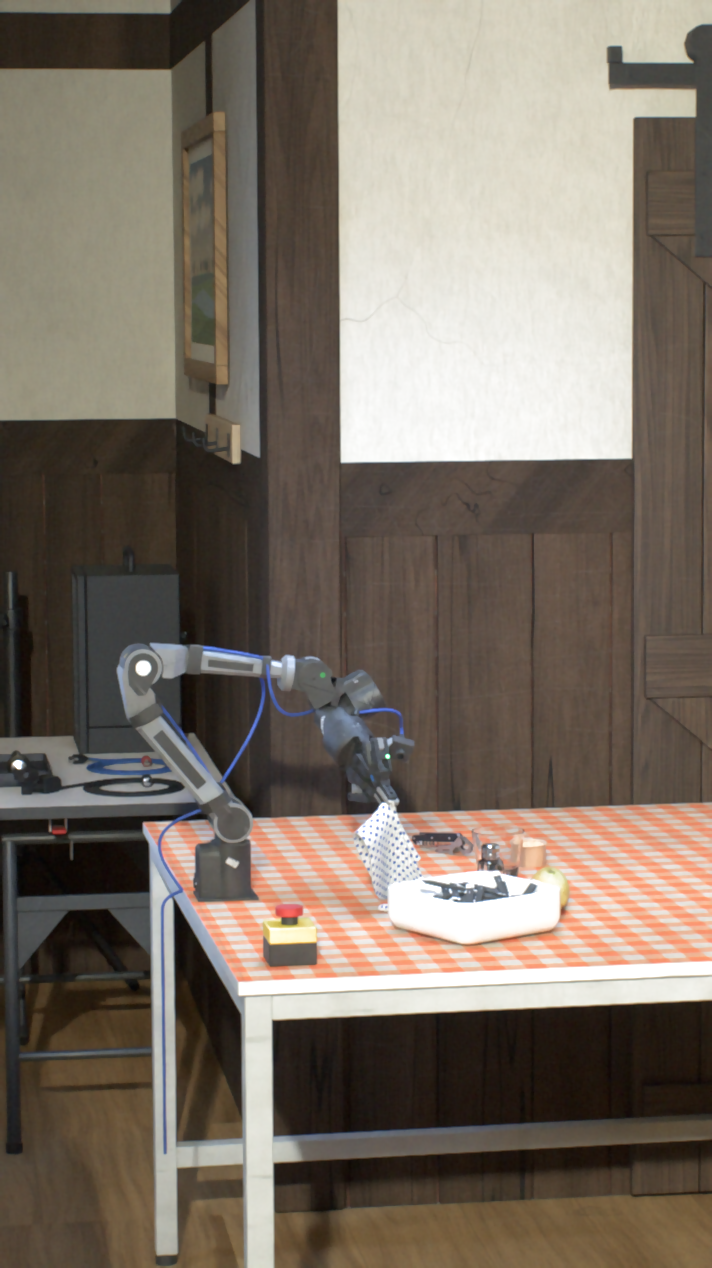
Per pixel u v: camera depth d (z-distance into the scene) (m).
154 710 4.769
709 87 5.731
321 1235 5.760
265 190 5.692
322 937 4.543
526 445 5.819
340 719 4.803
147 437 7.865
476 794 5.877
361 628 5.813
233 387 6.419
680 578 5.847
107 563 7.886
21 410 7.813
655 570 5.838
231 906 4.776
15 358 7.797
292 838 5.368
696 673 5.851
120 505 7.875
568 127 5.767
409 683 5.838
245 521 6.244
